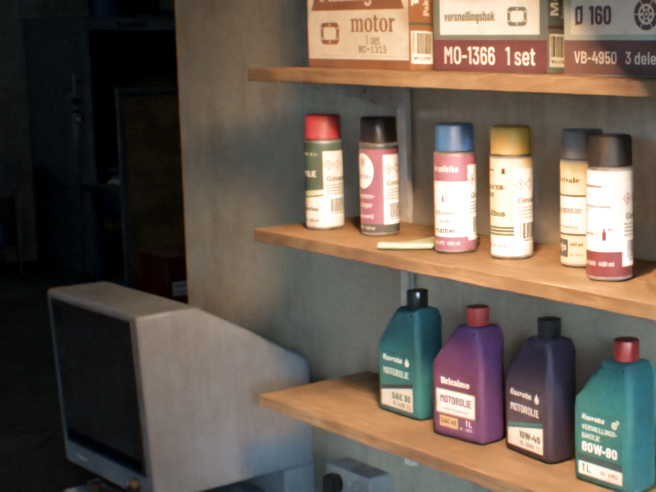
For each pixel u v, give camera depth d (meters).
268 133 2.717
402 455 2.075
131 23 10.580
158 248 8.757
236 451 2.524
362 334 2.555
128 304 2.458
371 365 2.545
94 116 11.293
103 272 9.204
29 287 10.166
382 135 2.197
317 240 2.183
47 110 10.918
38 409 6.844
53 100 10.810
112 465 2.523
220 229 2.893
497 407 2.073
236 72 2.780
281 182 2.702
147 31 11.530
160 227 8.752
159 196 8.725
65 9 11.362
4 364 7.783
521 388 1.998
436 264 1.965
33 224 11.350
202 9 2.851
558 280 1.822
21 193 11.250
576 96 2.078
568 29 1.832
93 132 10.447
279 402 2.316
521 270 1.900
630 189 1.806
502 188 1.972
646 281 1.814
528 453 2.004
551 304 2.169
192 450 2.457
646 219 2.000
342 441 2.642
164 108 8.688
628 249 1.814
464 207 2.034
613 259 1.804
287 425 2.601
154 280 8.456
